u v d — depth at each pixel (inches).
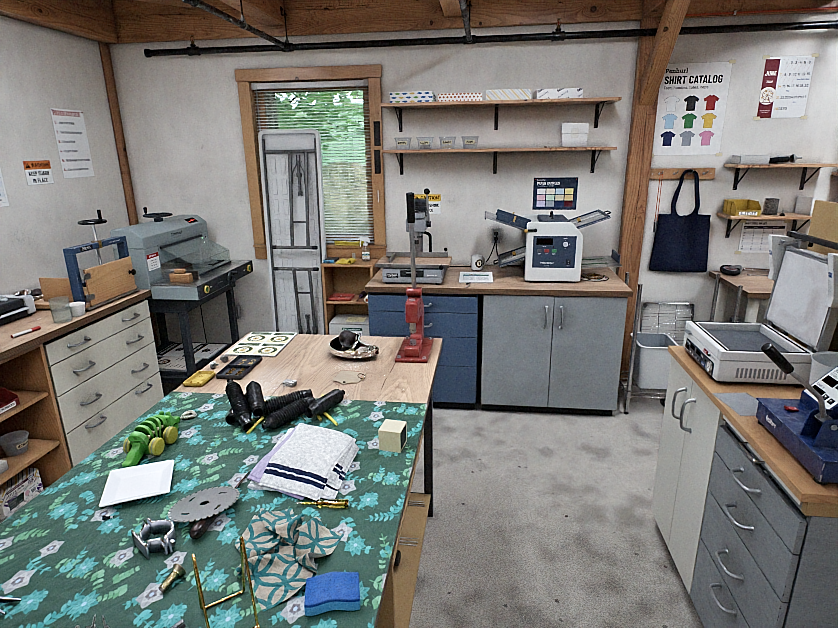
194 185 157.89
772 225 140.34
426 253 139.46
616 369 129.26
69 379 102.08
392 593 64.90
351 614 37.64
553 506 101.78
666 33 116.51
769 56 129.37
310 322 162.41
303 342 91.19
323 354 85.70
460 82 140.19
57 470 102.86
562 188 144.54
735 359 71.36
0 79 117.06
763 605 57.40
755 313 126.29
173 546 44.40
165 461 55.36
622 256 145.07
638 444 122.41
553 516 99.03
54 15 125.84
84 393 106.01
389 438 57.34
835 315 67.61
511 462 116.18
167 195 159.90
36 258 127.53
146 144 156.16
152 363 127.55
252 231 159.71
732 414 64.71
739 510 63.20
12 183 120.62
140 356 123.03
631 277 146.39
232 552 43.63
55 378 98.74
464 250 153.02
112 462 56.59
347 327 153.10
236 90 148.30
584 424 131.56
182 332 134.66
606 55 133.94
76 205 139.56
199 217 154.65
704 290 147.54
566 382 131.91
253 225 158.33
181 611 38.10
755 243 142.18
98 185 147.28
